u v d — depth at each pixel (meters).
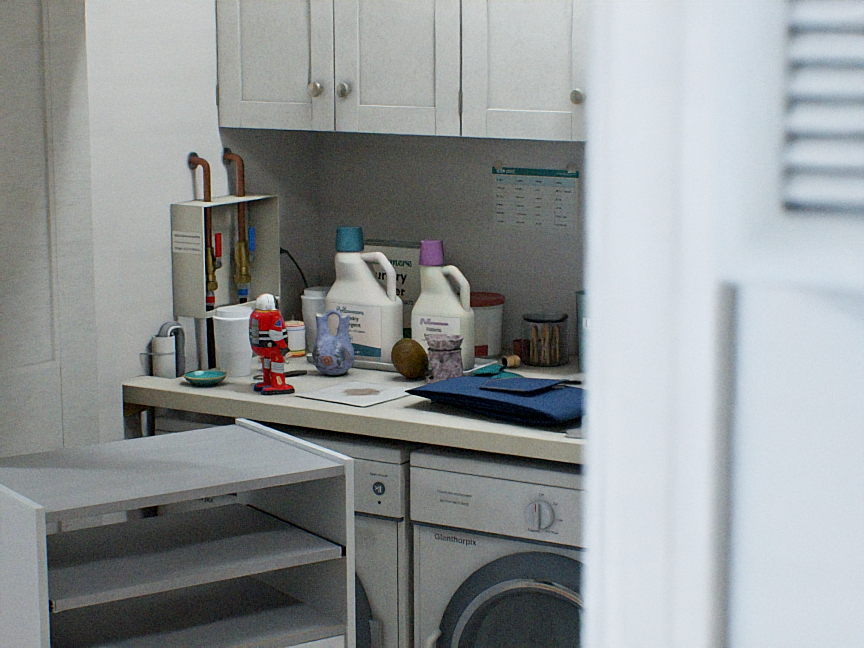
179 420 4.013
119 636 3.403
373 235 4.563
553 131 3.849
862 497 0.858
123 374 4.075
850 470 0.859
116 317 3.941
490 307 4.259
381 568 3.815
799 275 0.789
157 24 4.073
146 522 3.599
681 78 0.860
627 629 0.918
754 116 0.789
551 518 3.574
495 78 3.908
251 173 4.395
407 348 4.013
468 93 3.936
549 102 3.853
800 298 0.860
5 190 3.584
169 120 4.133
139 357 4.115
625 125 0.883
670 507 0.893
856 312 0.847
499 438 3.569
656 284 0.884
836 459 0.862
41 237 3.668
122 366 4.070
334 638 3.461
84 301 3.760
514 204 4.353
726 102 0.794
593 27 0.893
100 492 3.236
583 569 3.555
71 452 3.517
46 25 3.616
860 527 0.861
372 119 4.064
